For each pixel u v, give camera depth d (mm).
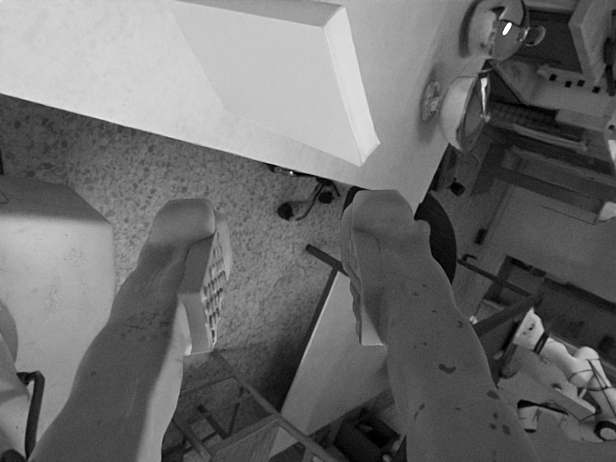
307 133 381
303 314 2348
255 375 2243
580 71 1202
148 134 1232
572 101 1795
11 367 276
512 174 3522
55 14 317
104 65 357
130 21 358
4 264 323
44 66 326
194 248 105
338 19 270
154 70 391
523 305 2480
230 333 1927
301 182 1847
